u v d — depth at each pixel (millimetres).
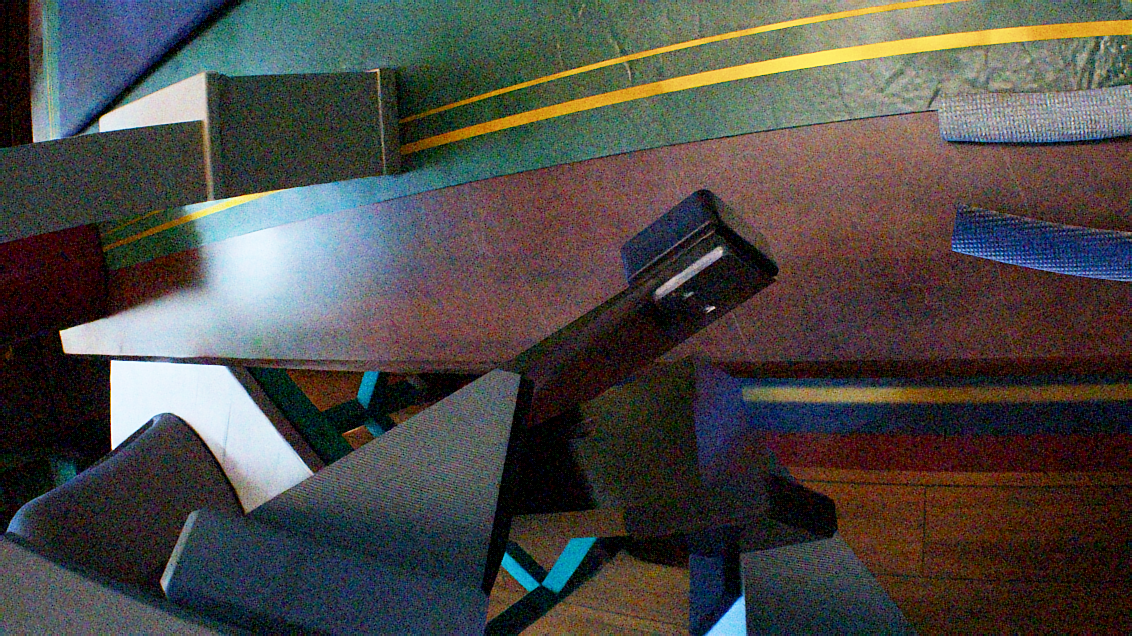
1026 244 131
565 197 207
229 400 570
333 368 295
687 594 1166
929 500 902
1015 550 837
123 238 393
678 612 1185
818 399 967
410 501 82
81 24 359
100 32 346
